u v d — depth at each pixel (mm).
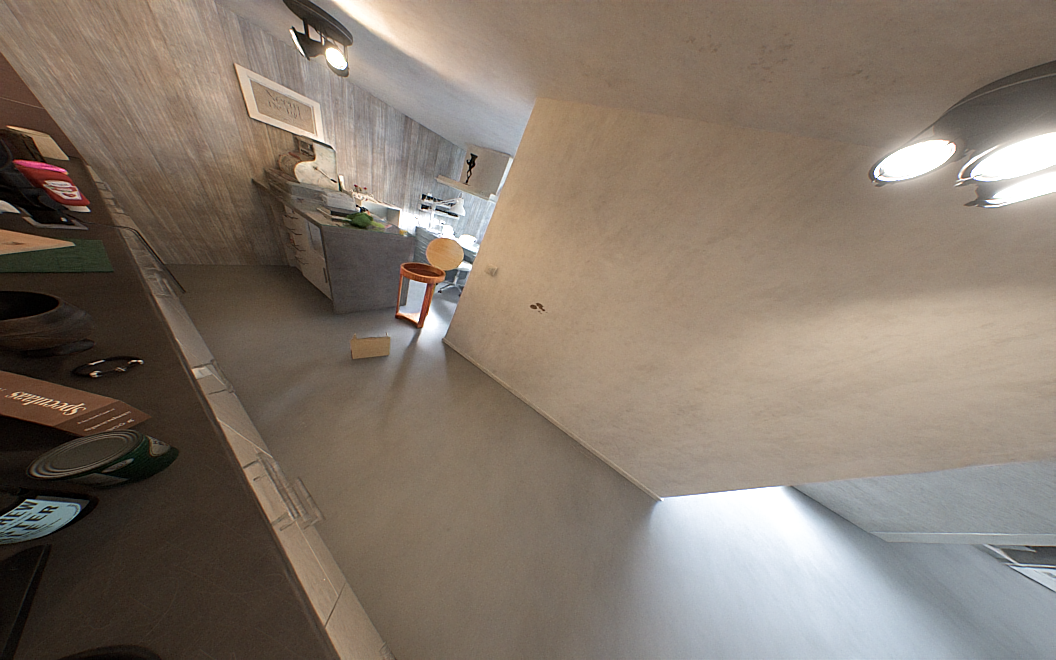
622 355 1092
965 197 491
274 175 1558
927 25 310
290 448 963
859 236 586
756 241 692
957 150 353
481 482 1096
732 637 908
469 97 1101
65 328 389
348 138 1814
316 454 975
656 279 883
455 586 782
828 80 424
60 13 941
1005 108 340
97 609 242
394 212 2376
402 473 1019
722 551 1196
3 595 225
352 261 1556
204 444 383
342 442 1047
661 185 764
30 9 906
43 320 367
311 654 259
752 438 917
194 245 1694
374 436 1116
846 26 341
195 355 763
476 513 982
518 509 1049
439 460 1119
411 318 2032
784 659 903
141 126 1228
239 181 1605
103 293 563
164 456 337
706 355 891
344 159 1895
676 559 1088
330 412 1145
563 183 934
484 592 792
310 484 885
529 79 774
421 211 2734
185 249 1678
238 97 1356
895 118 446
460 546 874
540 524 1026
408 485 988
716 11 384
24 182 628
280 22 1074
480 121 1383
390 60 1030
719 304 804
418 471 1047
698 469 1106
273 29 1190
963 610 1373
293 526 535
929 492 1422
